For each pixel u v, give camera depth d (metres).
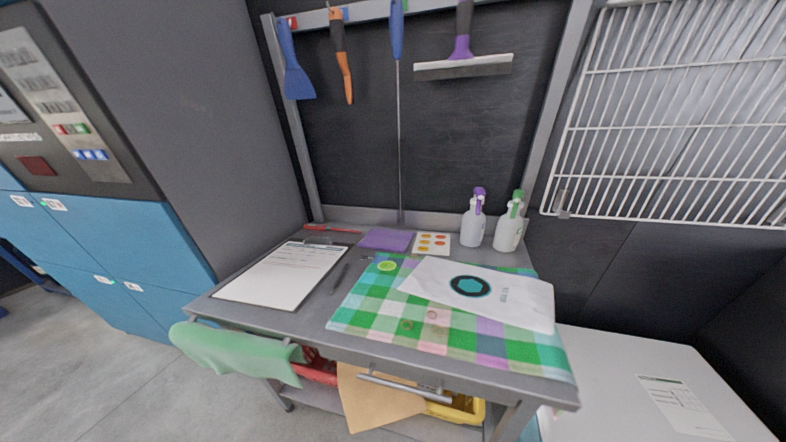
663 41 0.486
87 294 1.062
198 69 0.560
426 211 0.849
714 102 0.514
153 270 0.731
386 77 0.657
